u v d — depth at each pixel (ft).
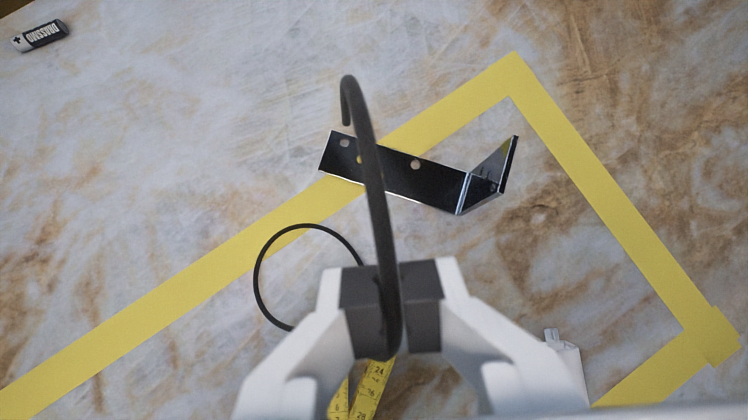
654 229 1.152
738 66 1.238
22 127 1.150
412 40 1.223
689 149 1.192
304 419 0.184
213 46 1.203
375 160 0.267
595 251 1.138
